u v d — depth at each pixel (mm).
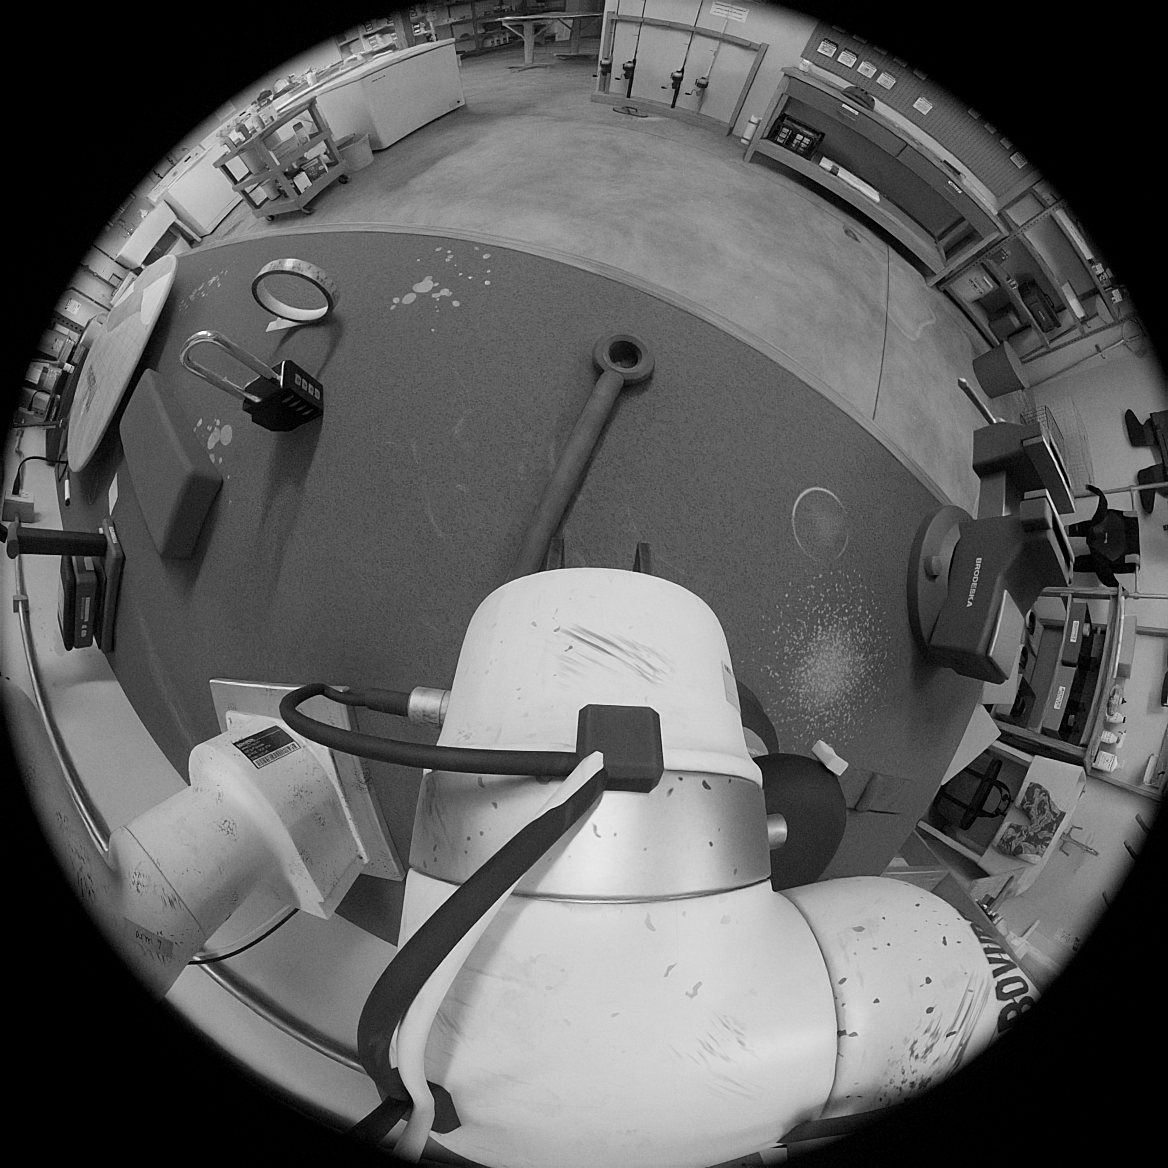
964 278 1030
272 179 629
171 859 59
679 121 1133
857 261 1206
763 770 130
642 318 243
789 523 252
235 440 223
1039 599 1284
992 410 1280
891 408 1211
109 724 149
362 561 234
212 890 73
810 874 117
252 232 962
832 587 255
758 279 1168
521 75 1029
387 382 233
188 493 182
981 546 204
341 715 221
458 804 52
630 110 1096
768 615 252
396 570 236
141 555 211
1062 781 489
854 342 1198
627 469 244
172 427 173
